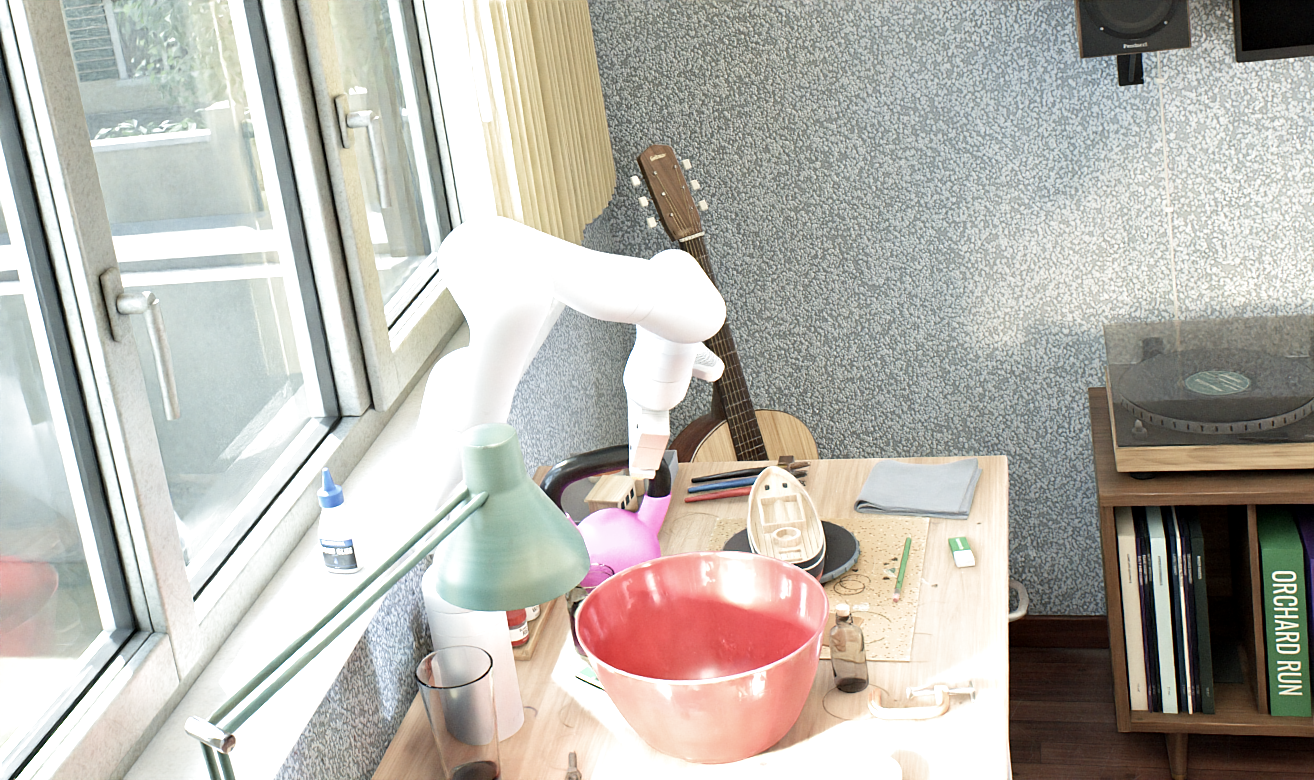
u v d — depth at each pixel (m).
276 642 1.946
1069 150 3.132
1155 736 3.090
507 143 2.624
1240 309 3.117
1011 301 3.243
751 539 2.302
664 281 1.896
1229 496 2.745
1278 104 2.999
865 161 3.257
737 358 3.197
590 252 1.841
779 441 3.229
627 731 2.069
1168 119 3.063
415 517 2.007
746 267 3.390
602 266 1.838
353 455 2.353
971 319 3.278
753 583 2.105
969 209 3.220
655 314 1.895
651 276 1.882
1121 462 2.815
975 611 2.179
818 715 2.031
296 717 1.802
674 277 1.948
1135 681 2.926
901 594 2.242
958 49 3.143
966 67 3.148
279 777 1.888
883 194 3.263
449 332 2.757
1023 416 3.300
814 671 1.946
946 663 2.084
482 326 1.718
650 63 3.333
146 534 1.778
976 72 3.144
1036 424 3.295
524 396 2.838
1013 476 3.340
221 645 1.956
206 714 1.829
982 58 3.134
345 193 2.345
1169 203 3.100
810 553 2.259
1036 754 3.102
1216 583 3.213
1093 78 3.083
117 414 1.745
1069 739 3.126
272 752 1.745
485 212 2.509
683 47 3.304
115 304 1.732
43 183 1.693
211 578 2.009
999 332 3.268
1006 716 1.971
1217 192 3.072
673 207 3.199
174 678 1.805
